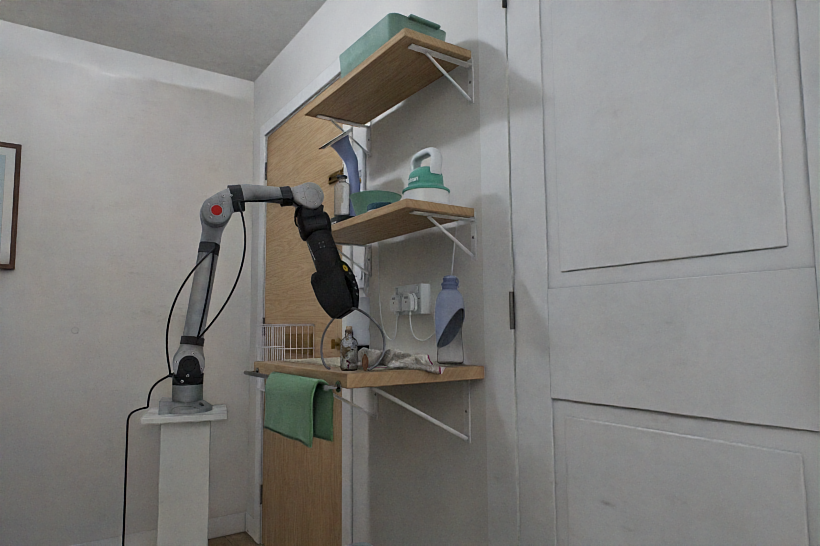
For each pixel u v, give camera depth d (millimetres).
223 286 2850
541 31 1299
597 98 1154
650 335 1032
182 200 2770
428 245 1620
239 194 1289
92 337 2506
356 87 1623
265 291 2743
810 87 834
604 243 1125
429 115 1644
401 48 1399
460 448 1462
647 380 1033
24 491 2324
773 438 859
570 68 1217
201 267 1256
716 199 943
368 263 1897
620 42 1114
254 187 1319
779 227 861
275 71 2757
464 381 1453
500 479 1334
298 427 1248
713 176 949
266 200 1301
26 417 2348
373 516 1809
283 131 2633
